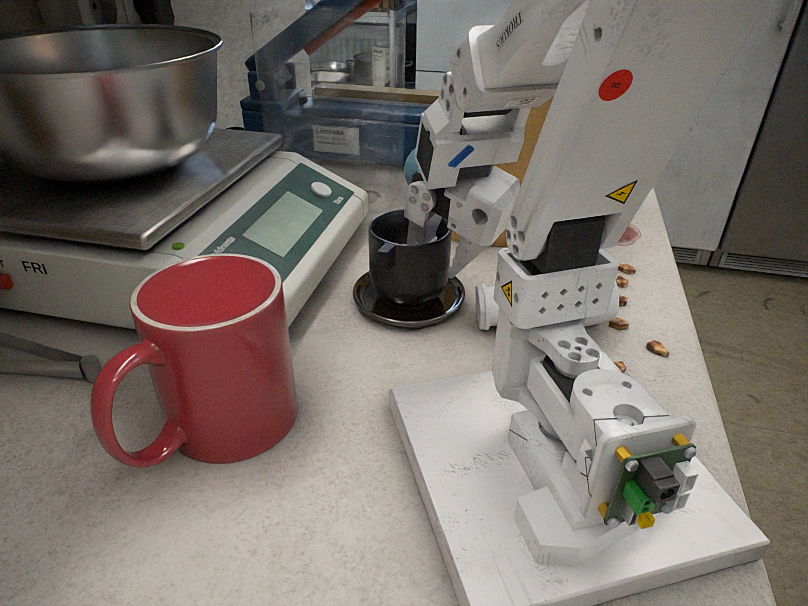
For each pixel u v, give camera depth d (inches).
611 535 10.96
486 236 15.54
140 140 16.49
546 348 11.76
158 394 12.99
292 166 22.20
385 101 28.12
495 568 10.79
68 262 16.14
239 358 12.11
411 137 27.61
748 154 79.90
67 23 21.75
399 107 27.85
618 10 7.28
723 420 64.57
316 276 18.76
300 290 17.57
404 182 27.84
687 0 7.15
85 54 20.67
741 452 60.74
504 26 10.19
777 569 49.88
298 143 29.12
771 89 75.12
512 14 9.78
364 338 17.61
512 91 11.68
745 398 67.57
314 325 18.13
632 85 8.06
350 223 21.53
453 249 22.34
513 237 11.09
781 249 85.77
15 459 13.60
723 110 77.64
